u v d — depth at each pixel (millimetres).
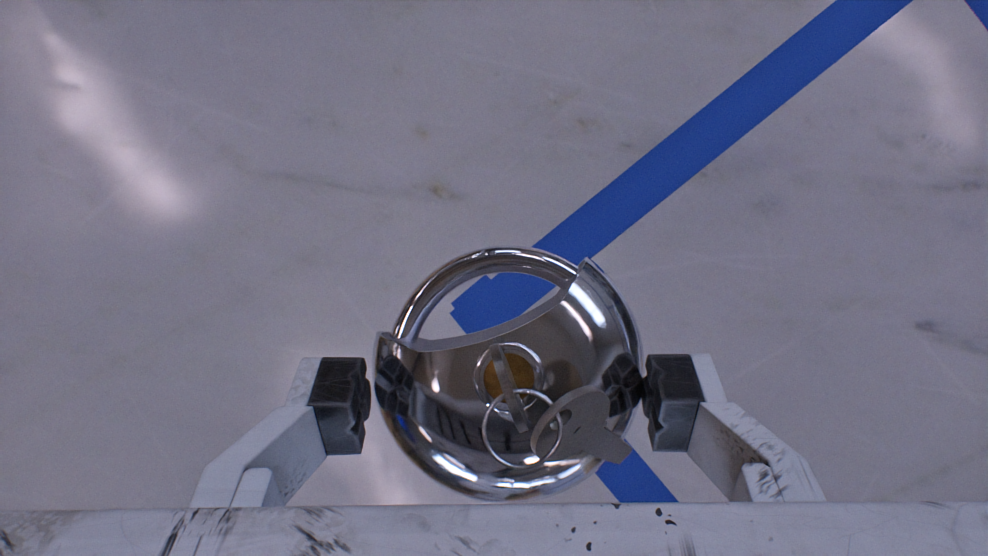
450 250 493
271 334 499
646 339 497
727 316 495
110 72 486
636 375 162
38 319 500
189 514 114
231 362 501
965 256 490
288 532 110
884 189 487
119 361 502
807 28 479
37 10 484
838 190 487
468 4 480
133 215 494
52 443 507
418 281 495
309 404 144
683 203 489
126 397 504
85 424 505
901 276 491
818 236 490
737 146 486
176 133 489
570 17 480
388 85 485
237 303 498
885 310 493
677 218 490
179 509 115
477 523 111
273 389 502
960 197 487
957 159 485
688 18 480
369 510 114
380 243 493
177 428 505
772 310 494
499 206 491
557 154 487
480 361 153
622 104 484
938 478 502
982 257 490
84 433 506
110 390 503
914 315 493
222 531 110
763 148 486
